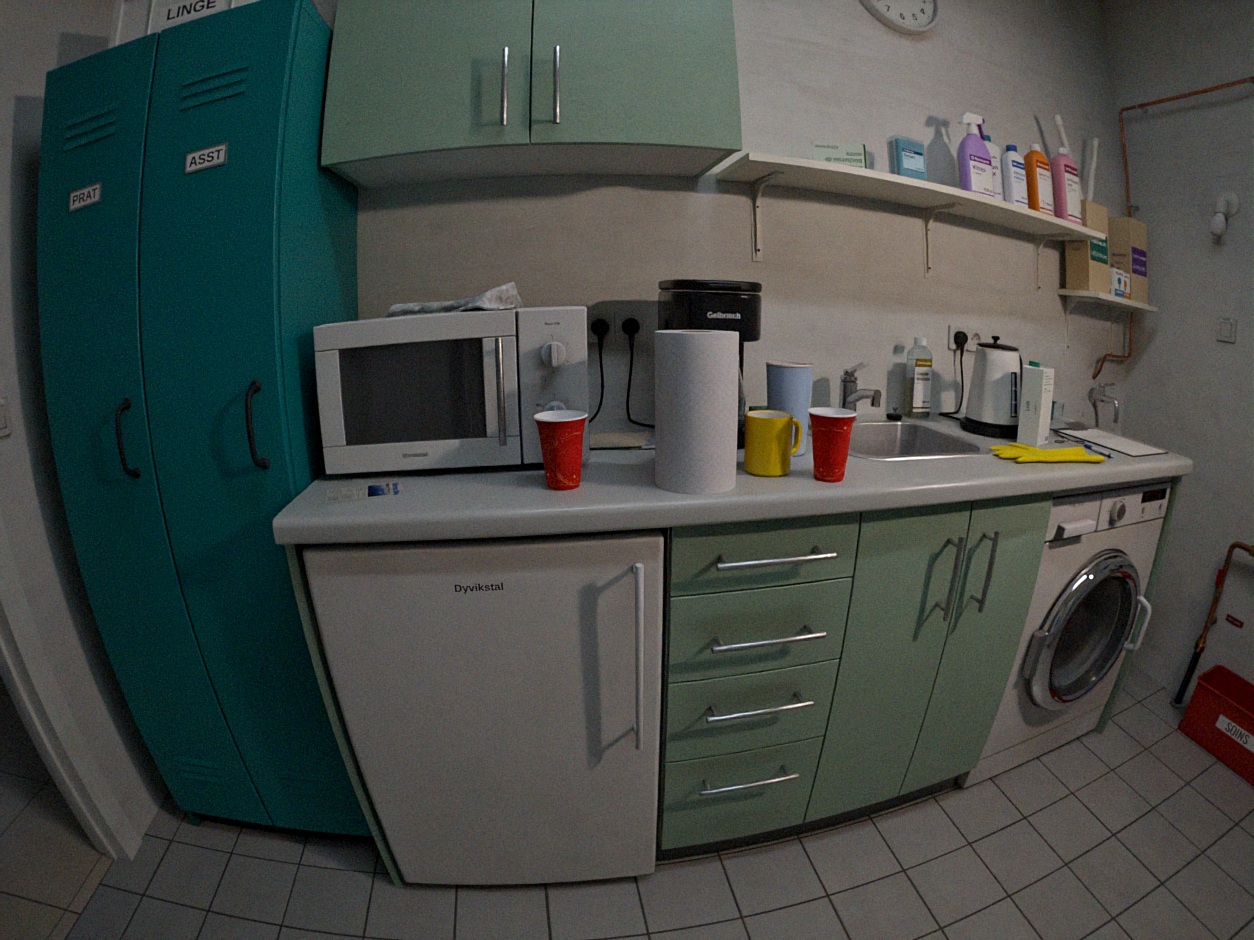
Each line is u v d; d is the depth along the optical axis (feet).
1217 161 3.465
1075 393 5.440
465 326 3.116
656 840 3.837
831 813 3.774
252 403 2.832
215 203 2.505
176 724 3.244
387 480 3.250
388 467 3.249
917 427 4.601
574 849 3.470
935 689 3.587
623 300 4.588
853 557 3.186
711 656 3.216
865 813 4.125
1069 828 3.366
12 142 2.157
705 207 4.474
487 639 2.973
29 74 2.126
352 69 2.913
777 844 3.990
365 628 2.871
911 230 4.727
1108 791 3.592
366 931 3.028
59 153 2.157
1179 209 4.147
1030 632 3.741
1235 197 3.351
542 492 3.008
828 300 4.800
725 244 4.572
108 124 2.195
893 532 3.187
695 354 2.764
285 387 2.909
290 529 2.621
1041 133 4.600
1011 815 3.732
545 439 2.963
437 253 4.293
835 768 3.631
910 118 4.440
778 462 3.171
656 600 3.041
